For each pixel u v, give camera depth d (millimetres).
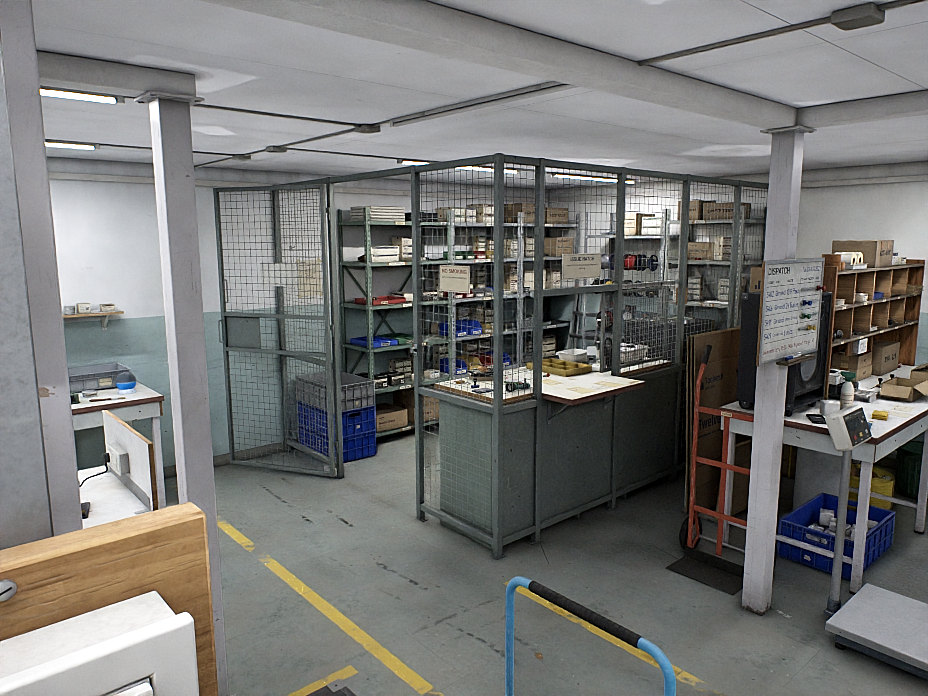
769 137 3610
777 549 3531
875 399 3876
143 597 274
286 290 5487
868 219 5079
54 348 1103
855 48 1906
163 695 249
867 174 5052
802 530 3613
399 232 6166
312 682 2694
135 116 2908
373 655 2866
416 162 4547
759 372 3035
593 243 7049
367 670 2767
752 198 5217
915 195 4835
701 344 4145
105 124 3107
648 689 2643
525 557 3739
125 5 1529
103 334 4620
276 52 1920
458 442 3889
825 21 1635
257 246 5280
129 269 4683
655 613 3176
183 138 2174
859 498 3266
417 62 2036
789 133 2828
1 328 249
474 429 3838
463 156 4389
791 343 2970
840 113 2666
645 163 4855
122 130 3280
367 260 5441
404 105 2695
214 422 5211
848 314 3995
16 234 249
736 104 2452
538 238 3641
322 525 4168
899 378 4094
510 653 1857
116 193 4575
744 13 1603
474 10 1573
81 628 252
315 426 5210
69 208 4400
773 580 3476
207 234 5012
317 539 3974
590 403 4137
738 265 5885
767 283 2747
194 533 288
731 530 4070
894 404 3783
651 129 3324
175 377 2272
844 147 4031
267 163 4743
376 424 5724
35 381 258
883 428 3312
